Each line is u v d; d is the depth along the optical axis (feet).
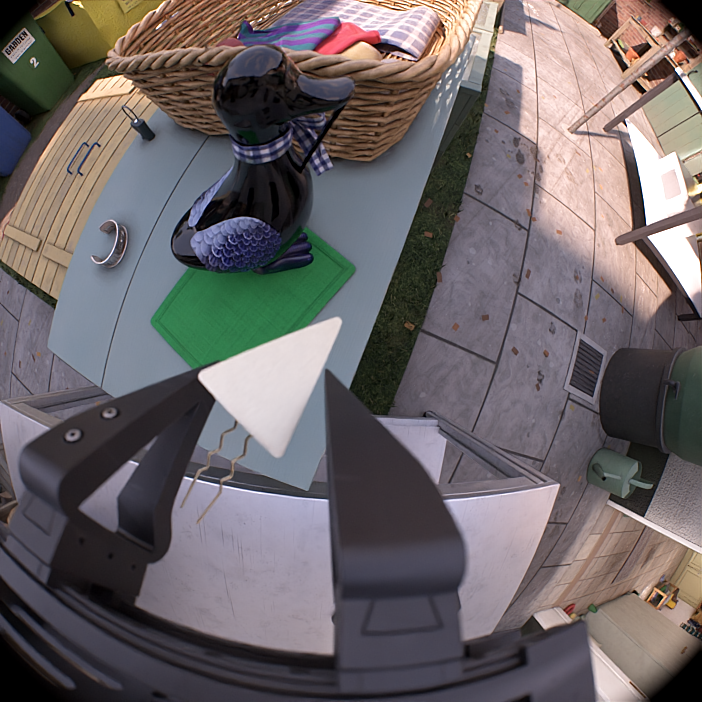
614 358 3.226
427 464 2.560
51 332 0.867
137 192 0.907
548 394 3.200
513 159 3.201
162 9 0.386
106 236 0.896
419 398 3.062
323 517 0.995
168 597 0.929
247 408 0.279
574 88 3.447
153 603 0.917
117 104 2.068
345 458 0.175
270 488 1.028
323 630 0.989
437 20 0.897
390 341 3.043
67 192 2.049
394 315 3.047
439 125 1.003
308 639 0.982
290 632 0.976
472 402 3.109
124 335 0.906
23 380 2.618
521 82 3.291
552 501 1.076
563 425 3.223
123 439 0.167
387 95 0.548
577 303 3.253
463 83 1.607
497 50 3.278
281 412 0.291
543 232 3.214
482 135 3.168
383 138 0.788
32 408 1.014
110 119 2.067
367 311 0.974
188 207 0.927
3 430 0.840
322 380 0.962
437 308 3.085
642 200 3.511
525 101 3.268
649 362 2.498
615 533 3.408
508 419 3.150
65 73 2.088
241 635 0.955
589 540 3.328
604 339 3.297
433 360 3.074
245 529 0.972
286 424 0.287
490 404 3.130
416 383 3.060
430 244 3.083
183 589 0.939
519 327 3.163
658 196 2.694
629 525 3.457
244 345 0.936
